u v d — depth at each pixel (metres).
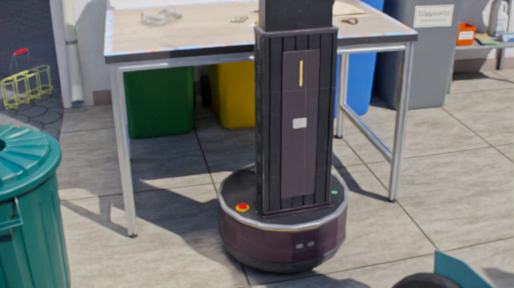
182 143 3.253
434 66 3.559
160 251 2.339
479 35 4.059
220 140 3.286
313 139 2.043
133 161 3.058
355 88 3.494
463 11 4.158
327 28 1.891
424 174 2.909
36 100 3.875
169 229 2.484
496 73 4.348
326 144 2.070
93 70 3.689
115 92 2.155
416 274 1.270
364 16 2.575
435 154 3.113
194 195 2.743
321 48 1.914
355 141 3.265
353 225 2.504
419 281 1.242
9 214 1.653
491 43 3.893
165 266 2.249
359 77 3.466
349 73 3.438
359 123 2.951
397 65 3.518
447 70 3.596
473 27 3.854
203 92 3.660
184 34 2.306
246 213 2.142
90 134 3.367
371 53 3.412
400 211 2.599
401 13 3.358
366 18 2.541
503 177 2.866
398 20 3.391
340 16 2.562
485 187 2.779
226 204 2.200
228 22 2.475
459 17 3.447
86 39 3.597
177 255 2.315
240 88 3.312
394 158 2.569
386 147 2.701
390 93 3.663
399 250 2.332
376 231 2.459
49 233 1.808
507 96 3.901
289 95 1.947
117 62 2.092
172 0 2.805
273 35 1.845
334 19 2.520
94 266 2.242
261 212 2.124
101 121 3.539
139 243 2.388
